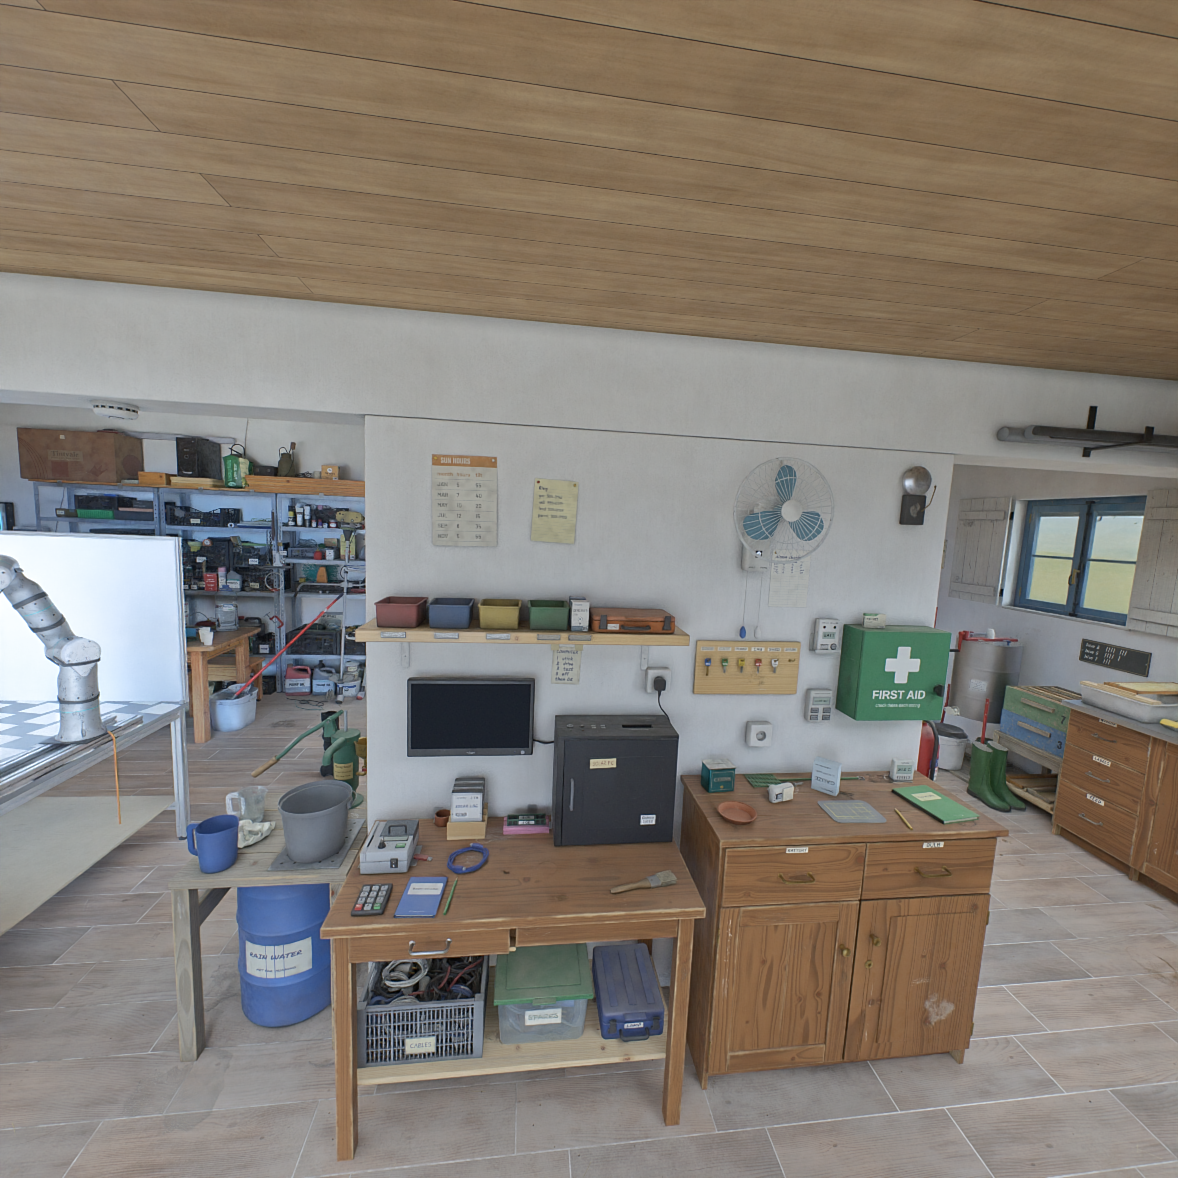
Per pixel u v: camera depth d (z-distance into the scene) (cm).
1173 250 113.9
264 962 178.3
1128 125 80.6
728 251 122.2
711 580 188.2
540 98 80.4
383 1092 164.2
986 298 140.2
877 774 203.0
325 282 148.1
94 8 68.9
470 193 104.6
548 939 146.9
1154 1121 165.5
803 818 169.4
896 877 166.1
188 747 393.0
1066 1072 179.7
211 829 173.6
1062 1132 161.3
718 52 71.3
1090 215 103.0
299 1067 170.5
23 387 154.6
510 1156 149.1
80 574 267.4
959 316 152.3
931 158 89.5
